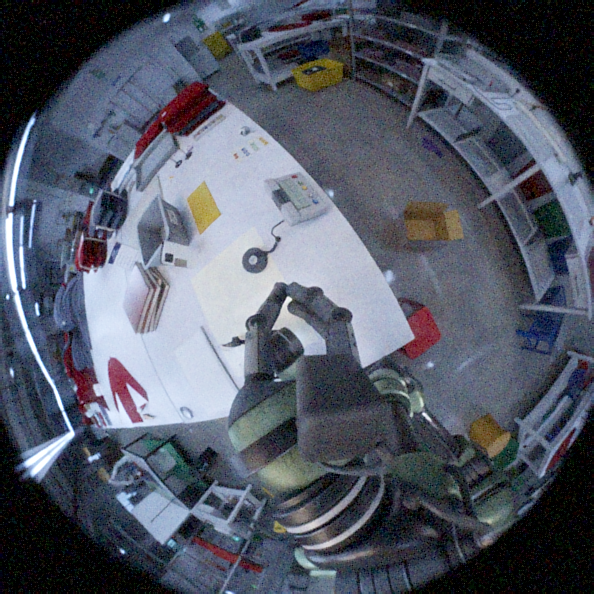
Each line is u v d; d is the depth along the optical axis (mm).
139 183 772
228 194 579
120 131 1568
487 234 949
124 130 1623
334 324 123
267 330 137
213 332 604
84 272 1264
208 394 614
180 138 691
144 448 2756
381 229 1250
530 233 605
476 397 983
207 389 614
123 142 1861
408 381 262
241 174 564
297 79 1210
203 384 618
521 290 823
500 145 537
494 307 956
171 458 1853
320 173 1357
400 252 1217
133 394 877
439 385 1122
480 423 878
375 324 463
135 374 827
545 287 558
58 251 3096
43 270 3012
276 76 1208
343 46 652
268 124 1479
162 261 461
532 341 743
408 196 1165
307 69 1066
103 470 4268
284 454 56
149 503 1134
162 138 735
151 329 667
